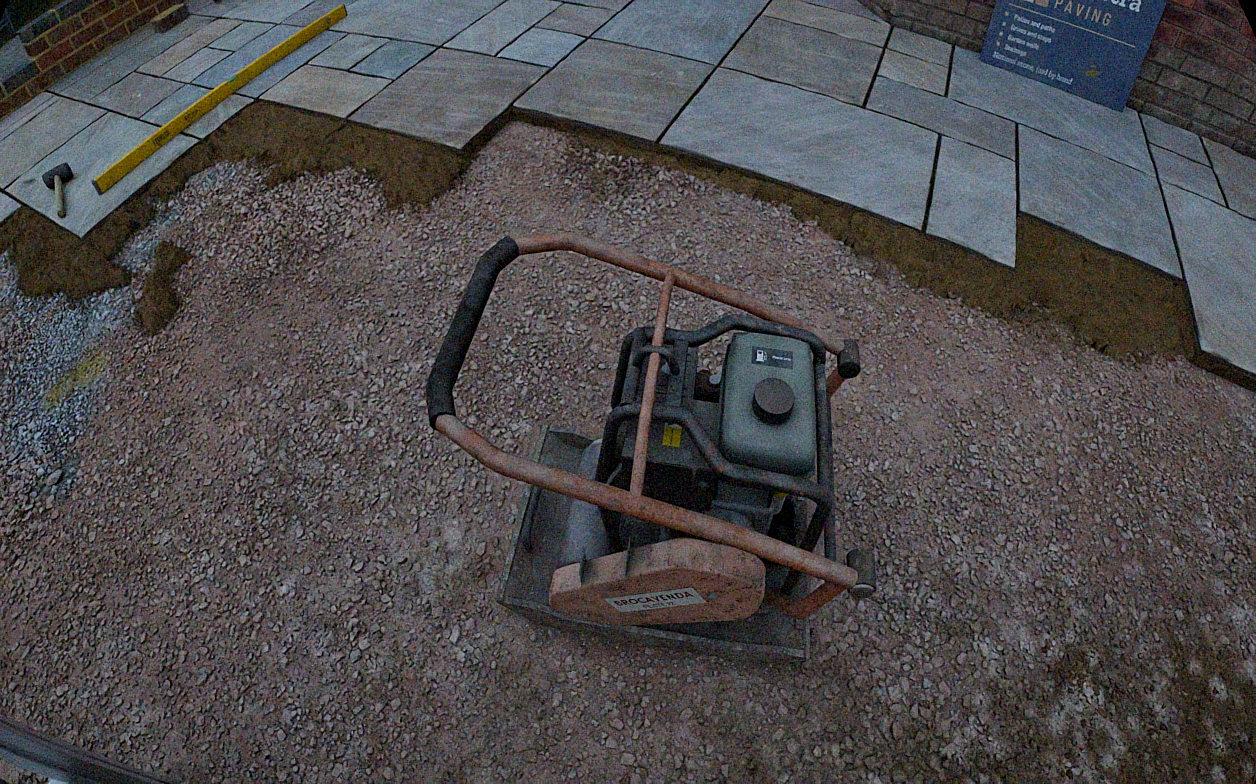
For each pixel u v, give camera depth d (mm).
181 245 1818
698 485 822
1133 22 2001
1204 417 1348
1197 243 1684
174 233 1873
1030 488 1251
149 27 3016
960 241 1654
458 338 797
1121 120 2142
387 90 2230
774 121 2015
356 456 1343
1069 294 1568
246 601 1138
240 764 964
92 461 1339
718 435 820
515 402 1421
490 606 1144
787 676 1057
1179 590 1094
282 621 1116
